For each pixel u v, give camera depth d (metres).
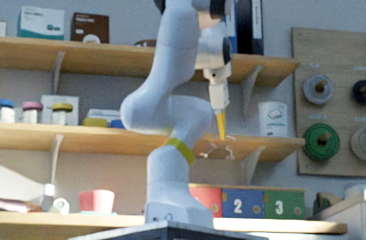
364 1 3.853
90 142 3.253
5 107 3.205
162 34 2.451
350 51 3.749
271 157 3.489
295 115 3.631
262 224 2.898
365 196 2.957
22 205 2.898
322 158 3.557
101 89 3.477
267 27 3.714
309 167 3.568
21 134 3.144
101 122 3.203
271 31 3.713
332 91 3.640
